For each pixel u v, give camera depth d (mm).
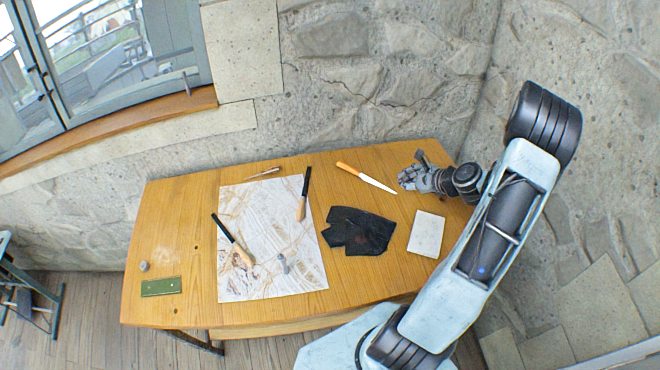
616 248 428
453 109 1102
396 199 909
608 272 447
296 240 794
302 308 648
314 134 1048
